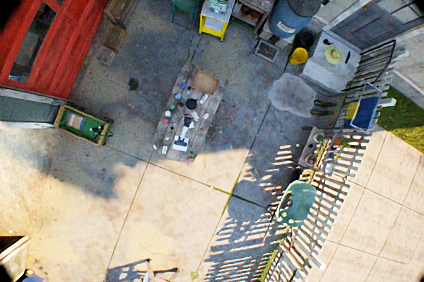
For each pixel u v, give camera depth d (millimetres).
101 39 3772
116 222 4068
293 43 4183
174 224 4200
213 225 4290
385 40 3341
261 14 4066
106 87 3855
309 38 4040
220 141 4173
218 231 4312
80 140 3874
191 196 4194
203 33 3975
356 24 3375
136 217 4105
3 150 3697
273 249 4484
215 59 4039
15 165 3750
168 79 3972
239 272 4440
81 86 3800
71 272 4037
